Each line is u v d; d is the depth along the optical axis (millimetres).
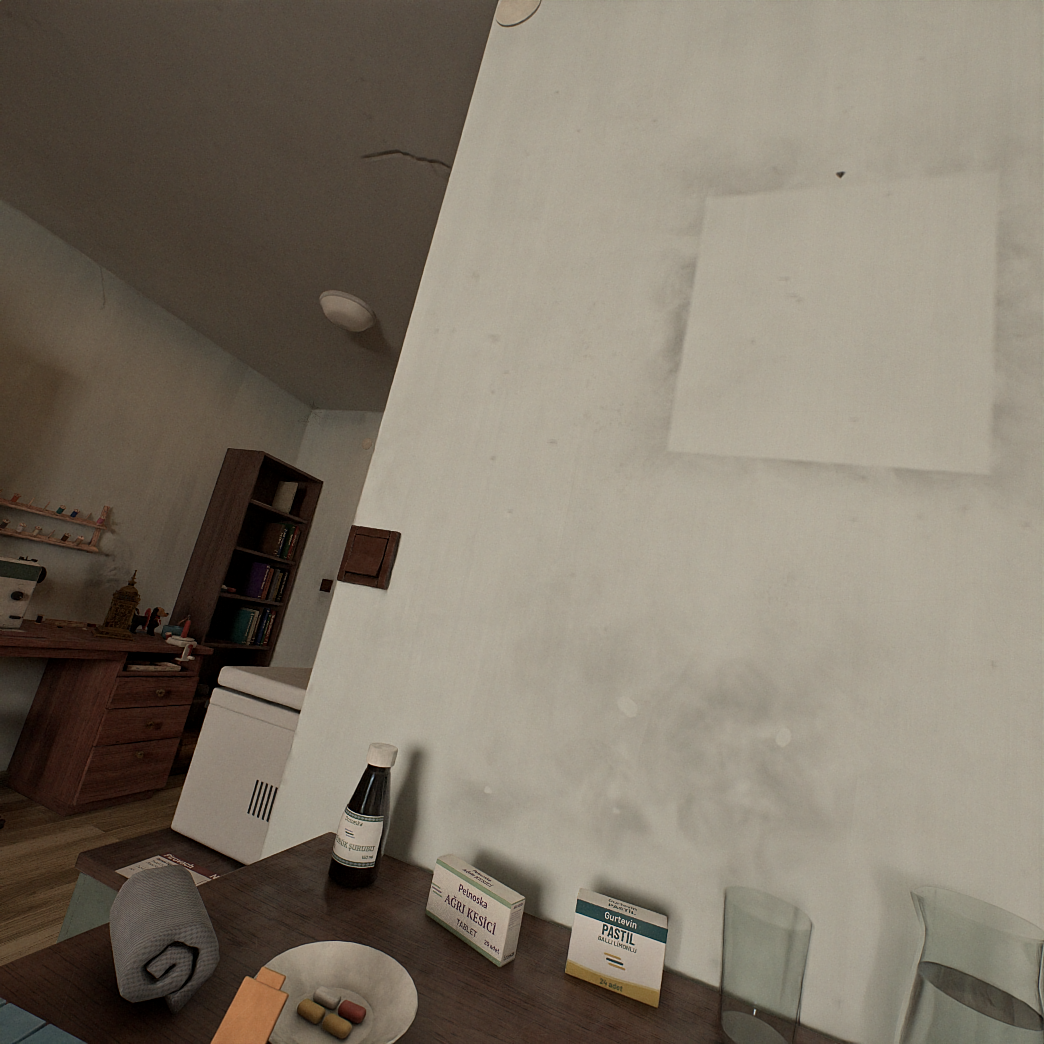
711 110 755
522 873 574
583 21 890
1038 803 455
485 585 677
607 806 564
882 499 555
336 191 1779
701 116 758
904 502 547
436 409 778
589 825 565
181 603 3084
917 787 484
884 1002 453
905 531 540
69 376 2498
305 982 375
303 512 3654
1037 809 454
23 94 1652
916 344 583
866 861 482
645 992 444
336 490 3653
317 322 2663
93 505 2657
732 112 742
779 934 488
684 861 528
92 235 2323
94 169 1915
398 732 664
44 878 1822
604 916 464
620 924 460
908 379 576
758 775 527
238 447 3387
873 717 508
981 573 510
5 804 2256
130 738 2424
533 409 722
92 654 2248
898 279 608
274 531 3442
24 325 2321
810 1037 444
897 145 650
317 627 3408
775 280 656
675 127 768
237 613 3339
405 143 1541
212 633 3335
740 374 640
